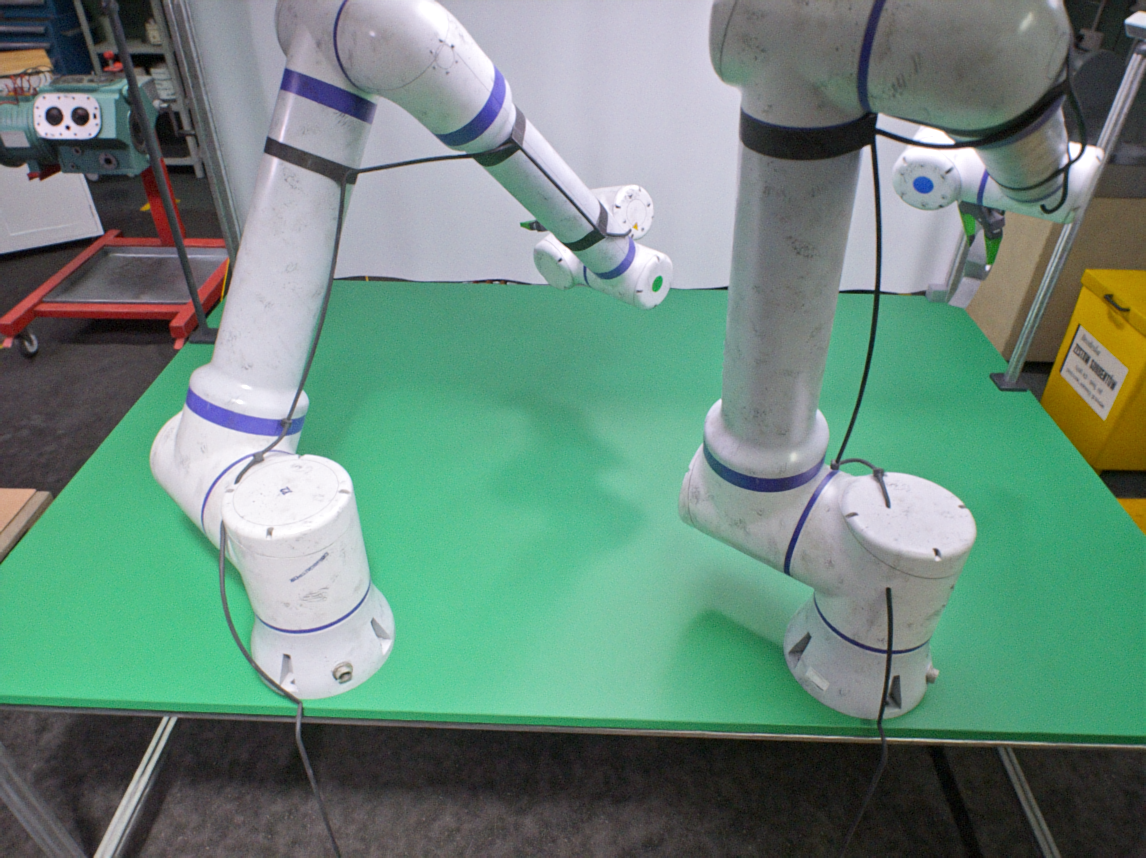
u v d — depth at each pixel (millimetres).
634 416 1602
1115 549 1309
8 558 1259
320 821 1780
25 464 2796
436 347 1815
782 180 719
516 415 1599
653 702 1062
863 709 1035
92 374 3281
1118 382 2613
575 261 1376
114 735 1945
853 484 992
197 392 1027
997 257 3357
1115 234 3000
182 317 3271
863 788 1860
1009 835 1772
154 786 1840
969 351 1833
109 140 2996
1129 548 1311
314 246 999
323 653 1034
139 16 4950
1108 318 2658
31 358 3378
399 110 1842
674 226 1986
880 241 773
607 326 1906
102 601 1190
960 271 1978
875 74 611
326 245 1013
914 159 1093
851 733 1045
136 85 1501
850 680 1029
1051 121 740
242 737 1946
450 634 1150
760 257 783
